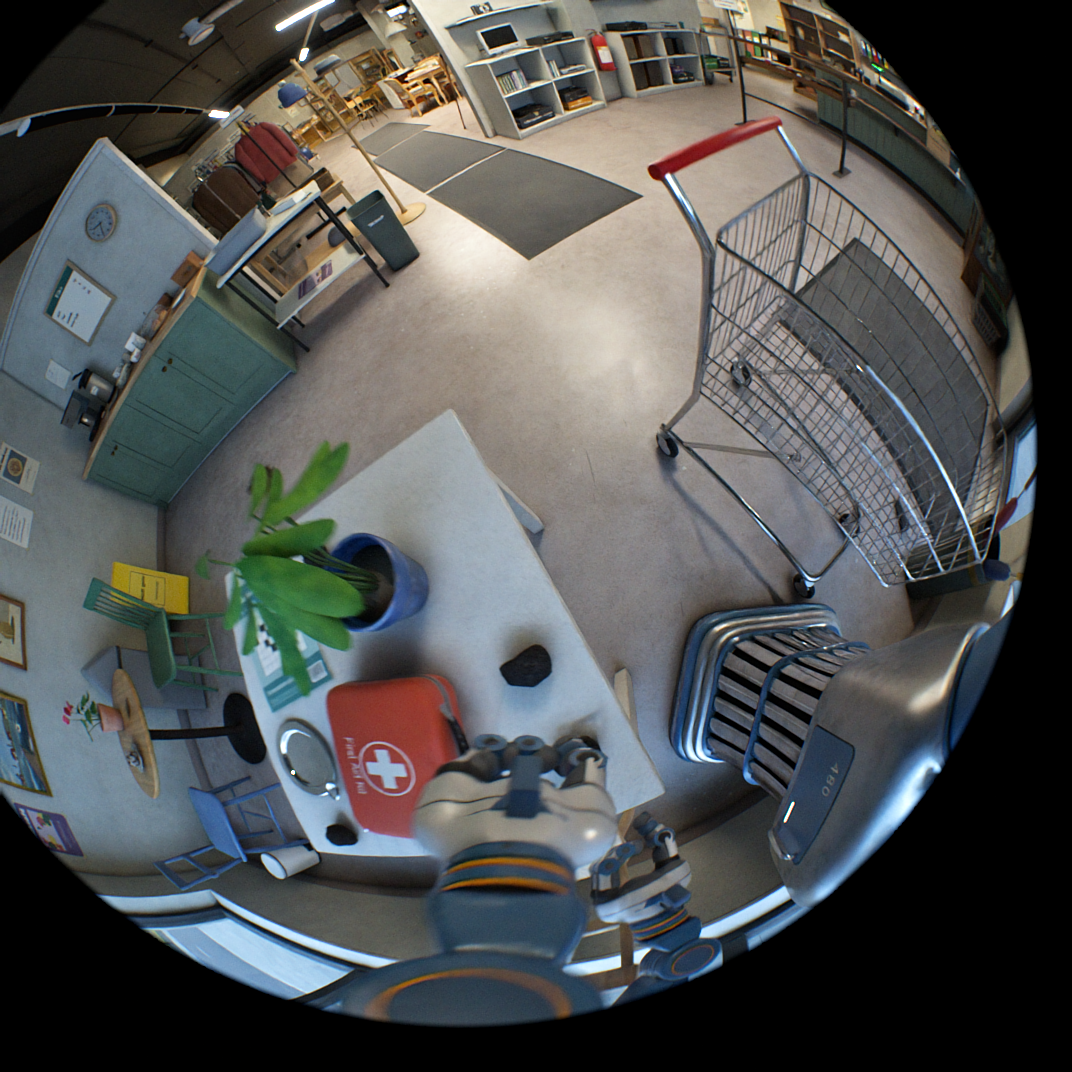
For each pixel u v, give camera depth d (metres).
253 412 2.282
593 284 1.505
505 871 0.066
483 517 0.513
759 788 0.487
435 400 1.610
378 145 4.204
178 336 1.589
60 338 1.368
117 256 1.339
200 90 3.209
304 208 1.521
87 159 0.696
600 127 2.132
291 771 0.447
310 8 1.724
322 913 0.451
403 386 1.727
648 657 0.897
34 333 1.156
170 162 5.085
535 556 0.464
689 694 0.697
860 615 0.570
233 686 1.482
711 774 0.617
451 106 3.990
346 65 5.911
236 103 5.788
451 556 0.510
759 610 0.703
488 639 0.442
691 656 0.745
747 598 0.824
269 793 1.129
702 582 0.913
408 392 1.698
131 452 1.900
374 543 0.475
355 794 0.328
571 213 1.758
